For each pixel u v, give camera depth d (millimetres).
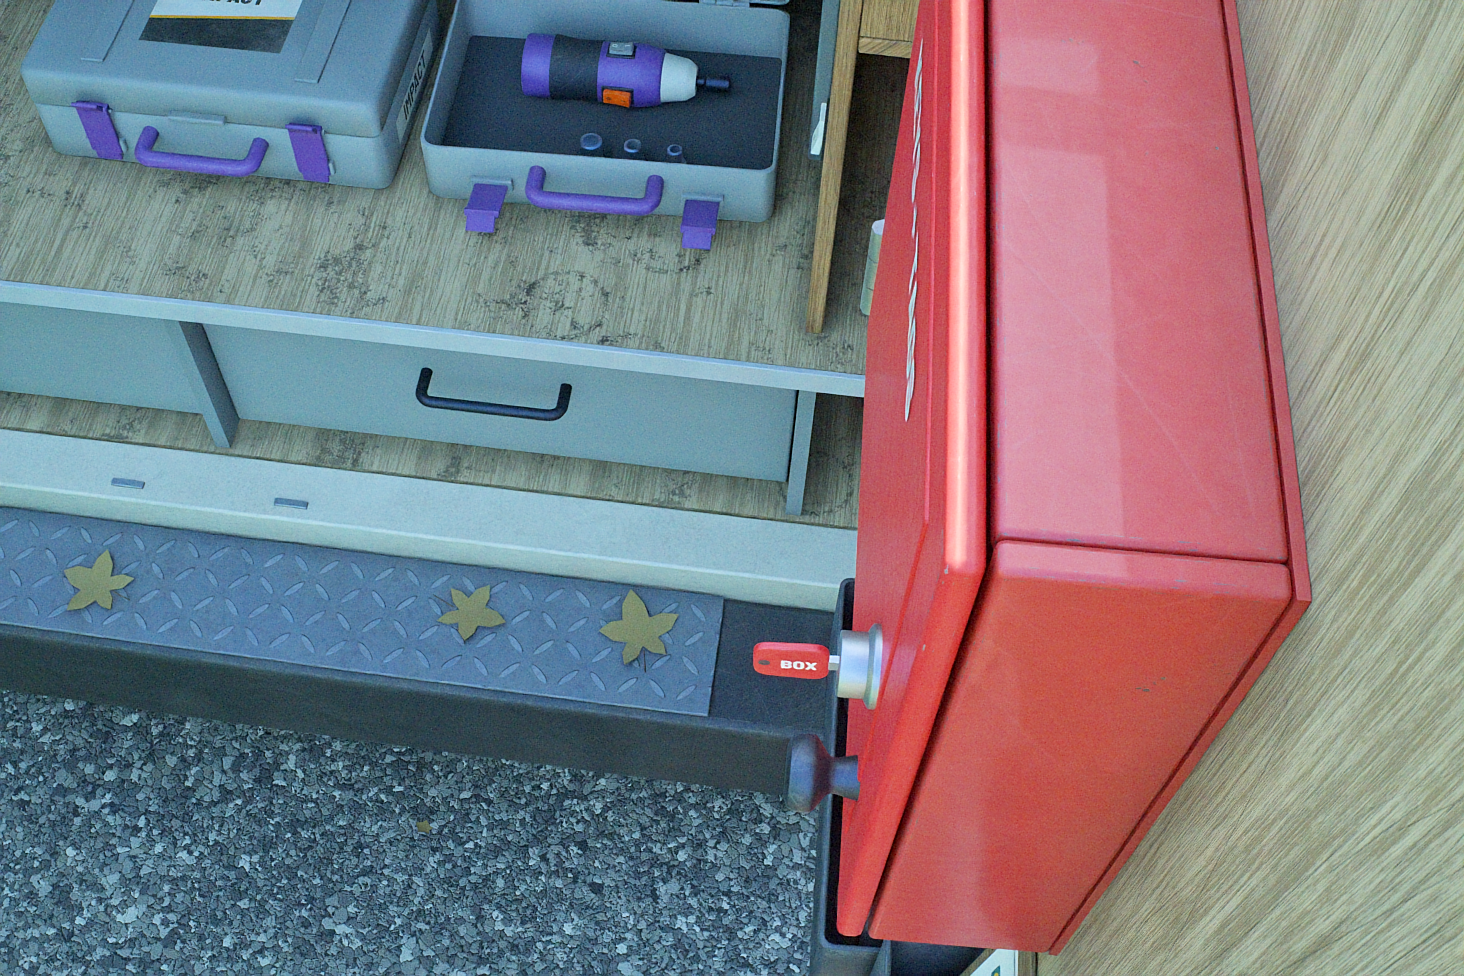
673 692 1646
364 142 1506
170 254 1519
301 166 1535
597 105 1613
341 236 1534
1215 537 440
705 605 1698
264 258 1518
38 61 1493
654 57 1570
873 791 591
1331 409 429
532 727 1690
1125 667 473
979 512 444
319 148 1510
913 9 1149
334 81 1482
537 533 1692
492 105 1611
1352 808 388
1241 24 547
